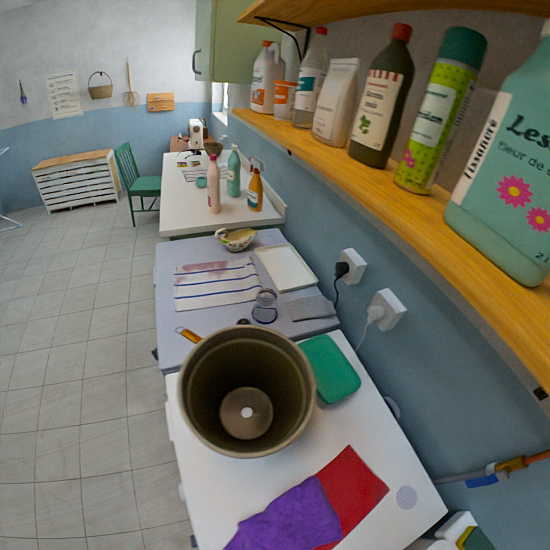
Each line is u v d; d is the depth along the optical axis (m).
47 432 0.966
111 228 2.405
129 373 1.343
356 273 0.686
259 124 0.628
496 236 0.210
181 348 0.646
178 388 0.369
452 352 0.451
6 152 1.981
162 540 0.761
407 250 0.532
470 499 0.390
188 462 0.444
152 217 2.644
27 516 0.622
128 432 1.099
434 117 0.263
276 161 1.143
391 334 0.627
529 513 0.251
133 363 1.395
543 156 0.146
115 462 0.970
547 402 0.264
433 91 0.248
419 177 0.321
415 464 0.480
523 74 0.135
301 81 0.527
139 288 1.851
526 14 0.156
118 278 1.895
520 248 0.189
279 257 0.996
